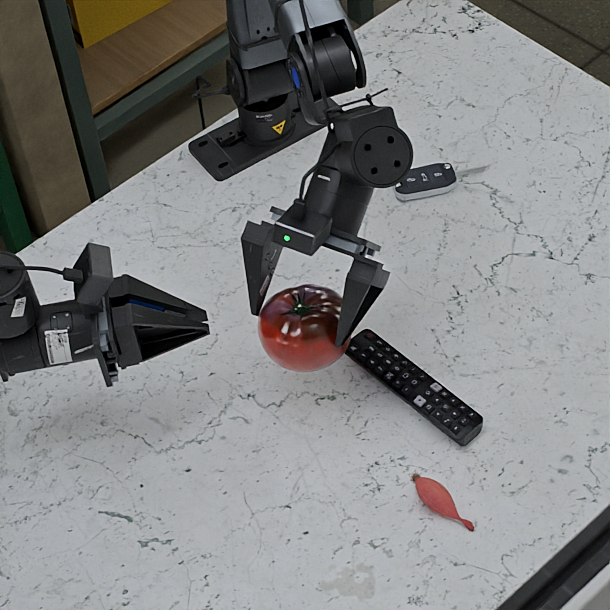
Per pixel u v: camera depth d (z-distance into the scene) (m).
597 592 0.615
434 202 1.680
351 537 1.406
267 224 1.416
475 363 1.529
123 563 1.404
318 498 1.437
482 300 1.583
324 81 1.344
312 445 1.477
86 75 2.632
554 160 1.711
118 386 1.541
